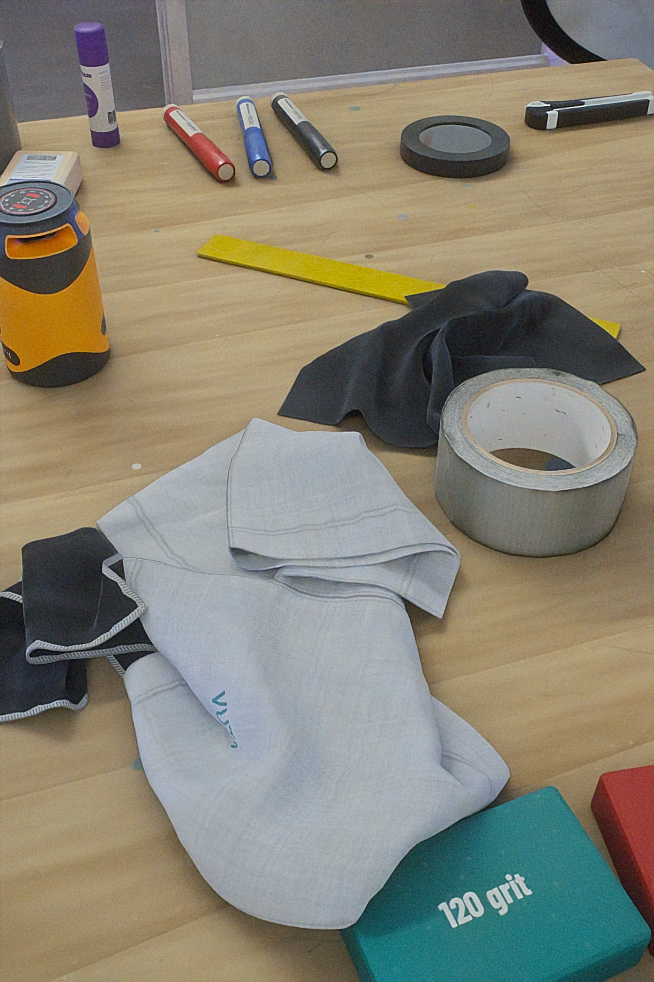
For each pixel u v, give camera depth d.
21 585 0.495
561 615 0.508
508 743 0.453
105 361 0.658
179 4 2.796
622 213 0.818
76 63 3.377
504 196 0.838
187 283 0.736
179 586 0.488
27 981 0.377
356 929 0.367
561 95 0.995
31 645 0.462
